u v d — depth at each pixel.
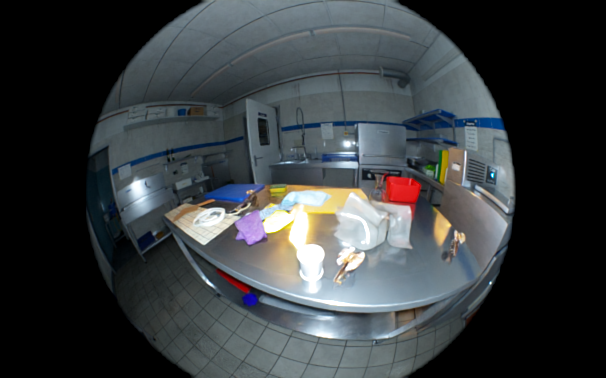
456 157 0.375
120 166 0.635
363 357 0.272
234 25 0.406
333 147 2.305
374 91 1.652
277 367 0.269
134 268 0.586
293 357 0.367
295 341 0.505
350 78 1.699
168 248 1.317
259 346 0.438
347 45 0.937
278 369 0.251
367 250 0.298
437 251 0.206
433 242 0.242
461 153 0.320
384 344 0.315
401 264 0.223
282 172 2.066
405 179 0.586
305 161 2.381
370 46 0.830
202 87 1.441
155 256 1.053
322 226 0.431
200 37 0.356
